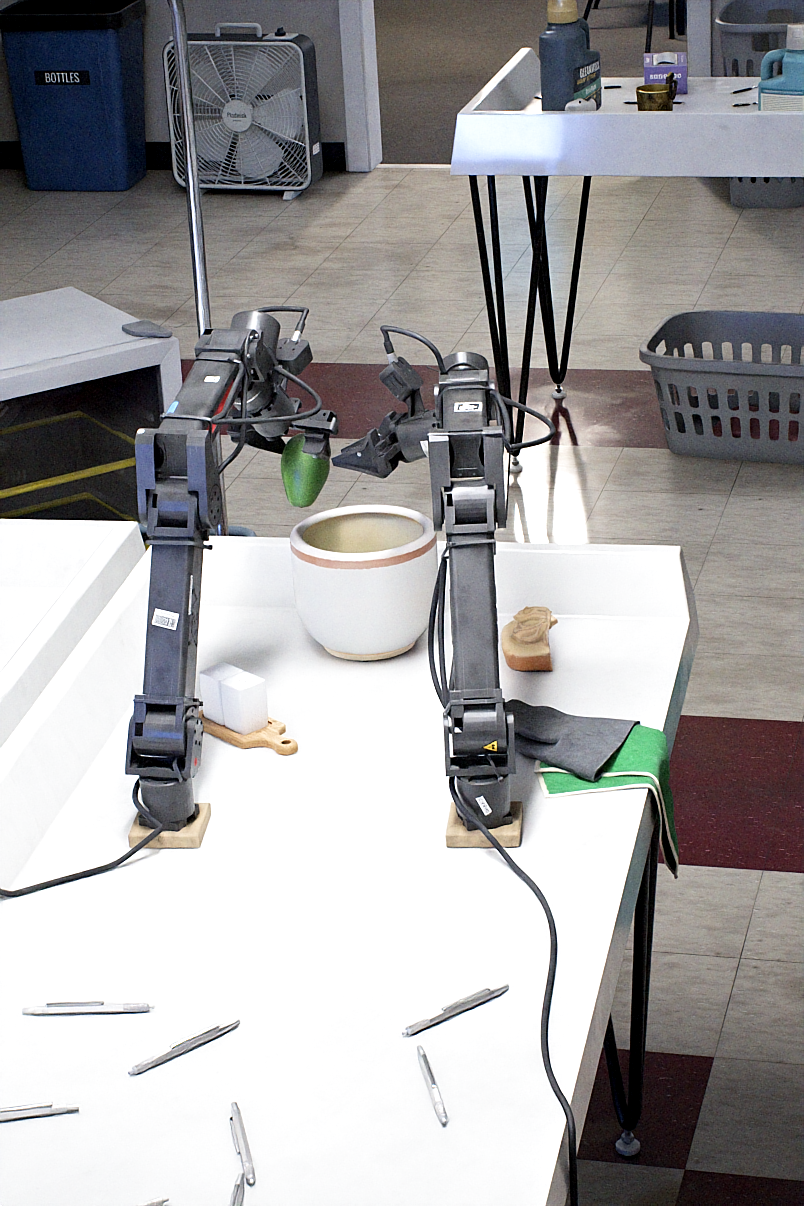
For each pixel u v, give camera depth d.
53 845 3.208
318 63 9.526
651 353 6.654
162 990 2.889
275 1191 2.542
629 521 6.377
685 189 9.148
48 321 5.136
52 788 3.290
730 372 6.567
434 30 11.892
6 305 5.250
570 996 2.831
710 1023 4.346
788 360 7.410
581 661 3.605
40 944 2.994
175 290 8.378
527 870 3.086
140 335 5.010
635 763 3.305
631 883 3.094
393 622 3.591
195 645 3.202
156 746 3.171
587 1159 4.022
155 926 3.016
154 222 9.146
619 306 7.959
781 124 6.162
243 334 3.340
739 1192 3.925
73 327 5.091
